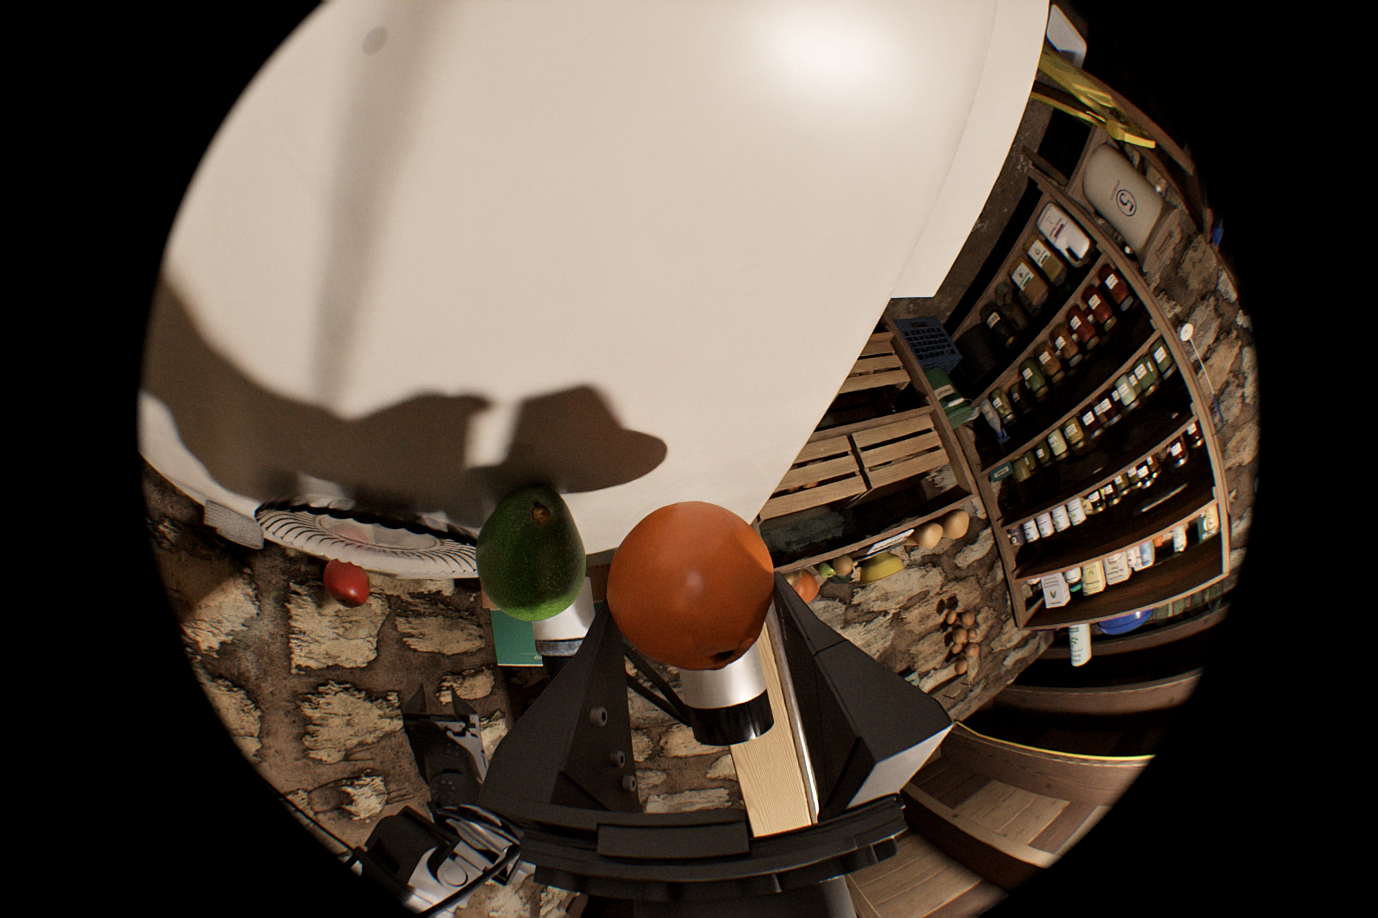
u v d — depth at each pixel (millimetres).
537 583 124
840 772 54
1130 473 598
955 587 1266
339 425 72
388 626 439
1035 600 1118
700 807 846
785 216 58
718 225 58
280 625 168
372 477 105
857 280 76
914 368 1307
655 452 140
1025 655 1021
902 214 59
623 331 78
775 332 89
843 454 1220
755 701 230
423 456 102
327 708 171
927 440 1190
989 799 397
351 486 107
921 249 88
